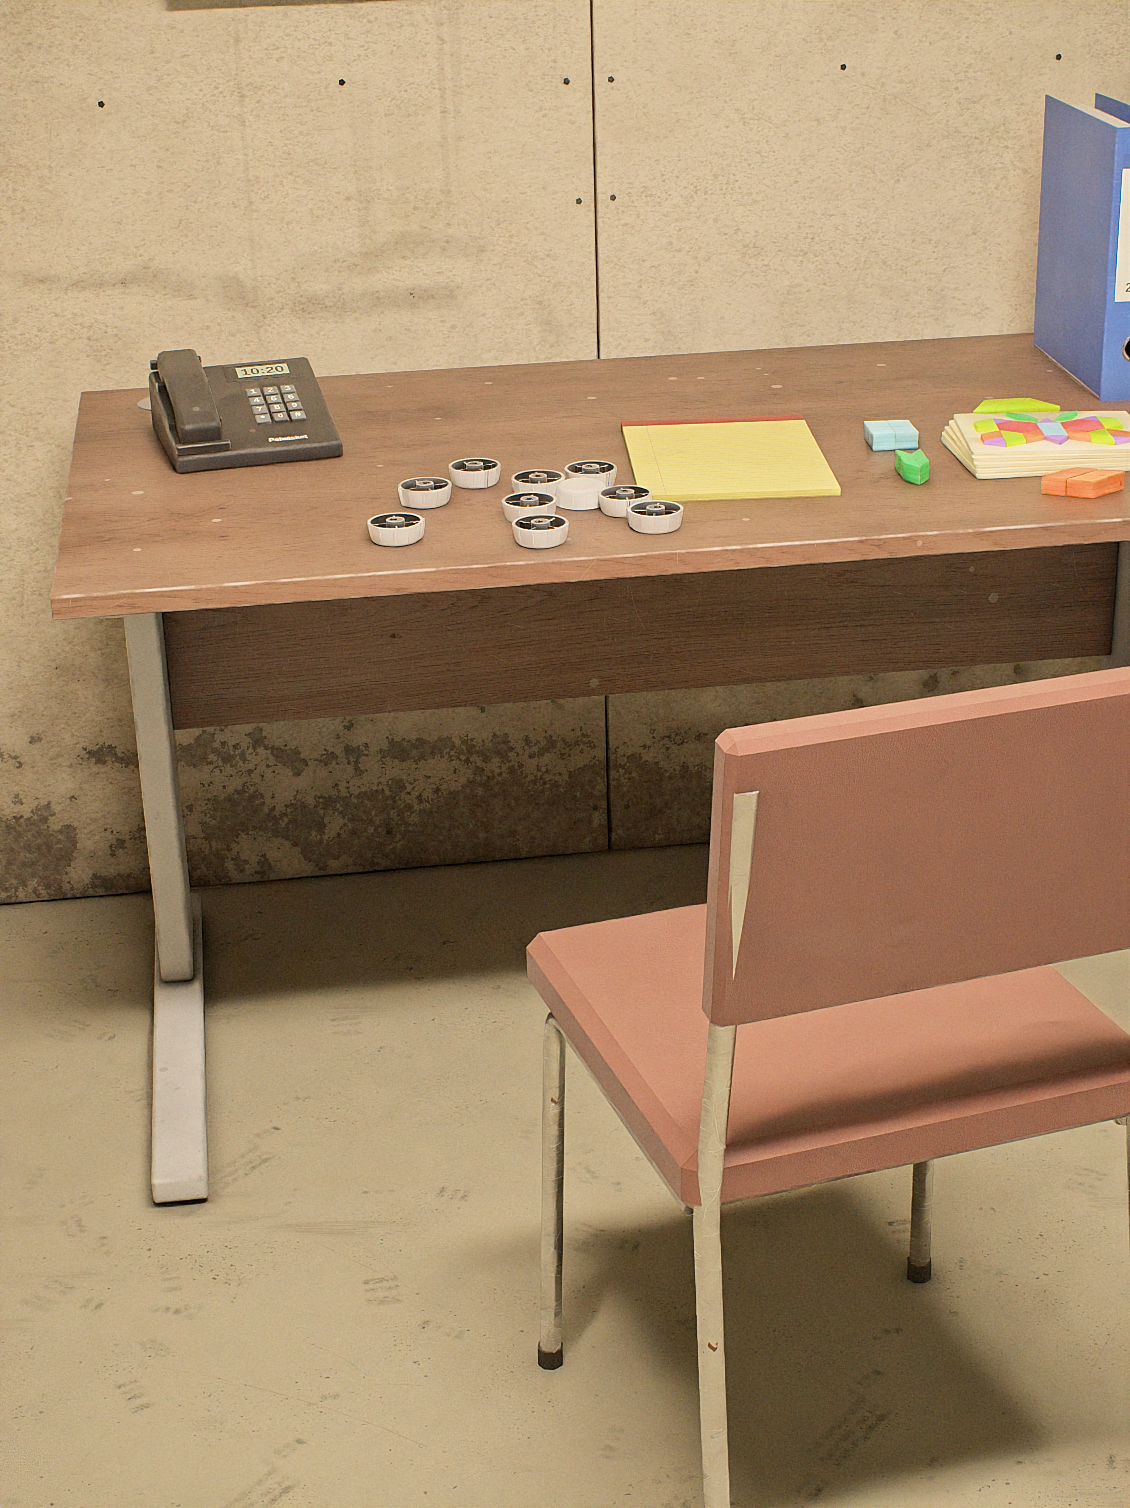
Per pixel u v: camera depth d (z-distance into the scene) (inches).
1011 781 66.66
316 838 130.84
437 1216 101.02
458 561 91.19
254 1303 95.66
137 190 116.04
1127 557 121.09
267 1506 84.51
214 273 118.15
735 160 119.82
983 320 125.04
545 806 132.18
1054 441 100.59
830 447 104.45
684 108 118.43
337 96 115.75
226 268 118.15
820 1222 99.85
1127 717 66.92
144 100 114.46
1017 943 69.73
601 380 116.49
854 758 64.46
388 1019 116.81
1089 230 110.36
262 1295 96.14
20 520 121.49
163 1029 113.28
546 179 118.83
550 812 132.37
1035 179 122.52
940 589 121.56
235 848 130.35
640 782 132.42
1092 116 108.85
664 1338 92.87
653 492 97.82
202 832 129.68
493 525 95.28
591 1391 89.99
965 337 122.85
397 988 119.71
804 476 99.37
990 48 119.55
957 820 66.71
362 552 92.52
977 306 124.69
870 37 118.45
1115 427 102.22
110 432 110.00
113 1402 90.09
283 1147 106.33
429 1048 114.10
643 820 133.36
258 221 117.50
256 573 90.51
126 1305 95.74
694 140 119.12
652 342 122.82
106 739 126.78
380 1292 96.13
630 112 118.11
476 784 131.04
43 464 120.56
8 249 116.20
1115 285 108.37
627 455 104.11
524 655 119.53
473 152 117.77
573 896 128.74
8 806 127.41
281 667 117.83
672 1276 96.62
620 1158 104.79
